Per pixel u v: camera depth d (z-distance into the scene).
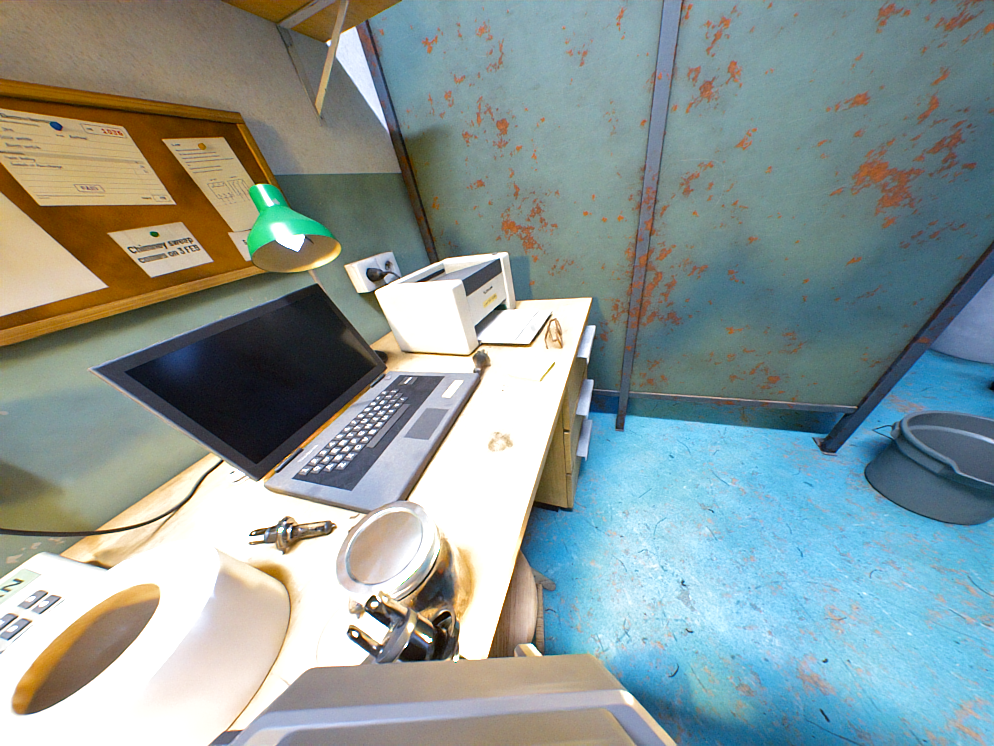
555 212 0.910
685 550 0.921
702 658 0.718
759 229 0.778
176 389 0.371
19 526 0.385
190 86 0.498
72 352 0.412
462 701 0.071
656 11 0.610
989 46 0.519
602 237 0.911
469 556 0.316
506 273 0.848
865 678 0.650
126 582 0.245
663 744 0.071
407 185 0.989
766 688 0.662
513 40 0.704
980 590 0.737
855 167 0.657
